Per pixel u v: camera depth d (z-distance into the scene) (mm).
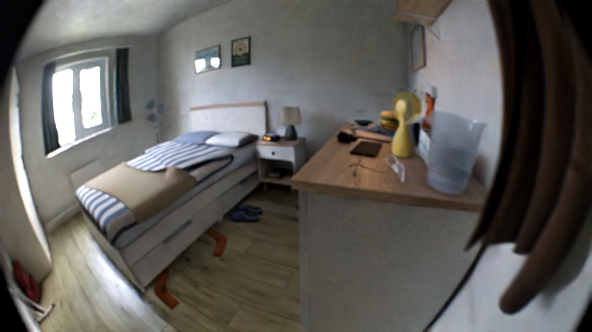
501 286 226
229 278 1221
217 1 1825
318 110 2198
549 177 92
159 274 1145
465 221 338
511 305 107
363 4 1570
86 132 1736
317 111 2206
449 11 473
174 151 1874
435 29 700
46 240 839
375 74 1859
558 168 78
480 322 242
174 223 1288
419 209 366
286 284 1203
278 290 1157
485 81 361
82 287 753
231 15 2008
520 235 139
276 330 896
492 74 316
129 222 899
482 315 248
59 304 454
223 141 2154
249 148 2187
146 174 1416
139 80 2427
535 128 107
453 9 431
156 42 2466
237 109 2442
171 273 1182
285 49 2031
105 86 1880
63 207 1371
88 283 820
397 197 365
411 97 479
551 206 93
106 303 754
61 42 675
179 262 1294
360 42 1769
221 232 1667
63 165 1363
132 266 911
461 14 386
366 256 446
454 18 452
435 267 399
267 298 1097
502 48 138
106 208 915
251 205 1958
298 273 1291
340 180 417
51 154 1149
